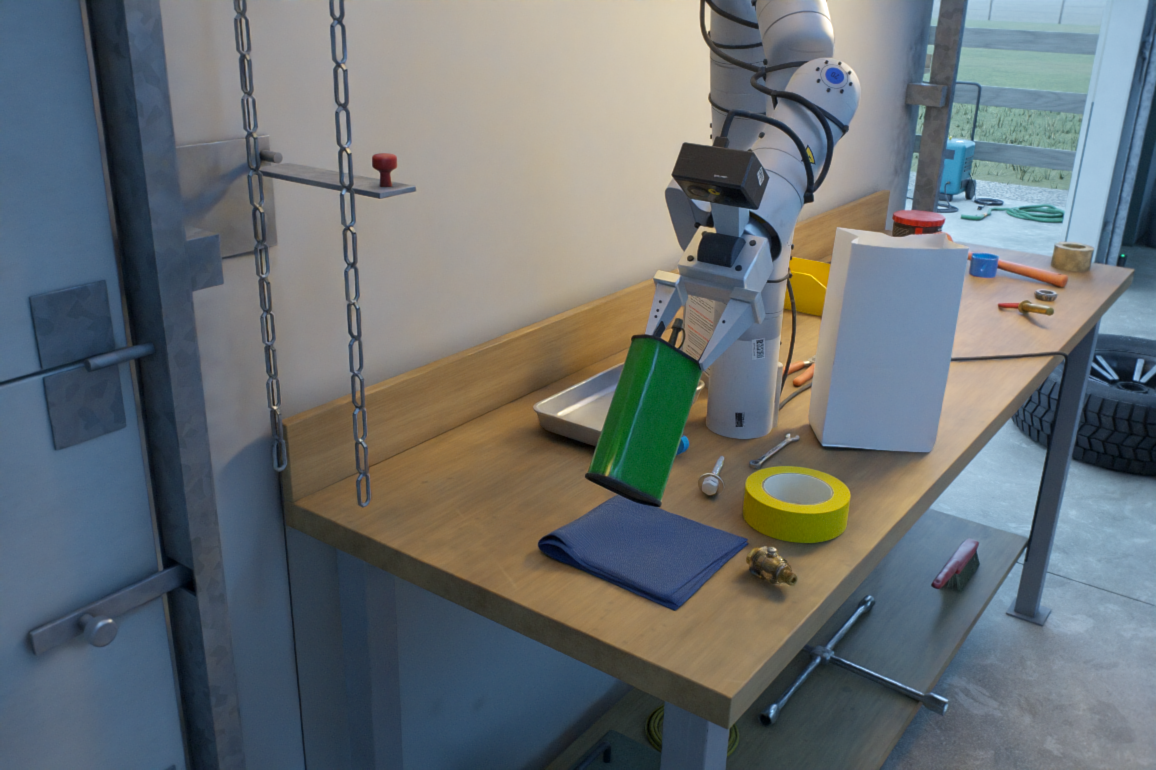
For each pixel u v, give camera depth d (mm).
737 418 1432
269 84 1115
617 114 1651
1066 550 2979
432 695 1612
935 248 1399
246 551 1240
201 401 1019
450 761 1694
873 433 1407
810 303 1979
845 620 2273
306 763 1414
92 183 924
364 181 1031
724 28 1206
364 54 1210
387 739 1374
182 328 983
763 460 1369
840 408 1393
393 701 1365
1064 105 7462
